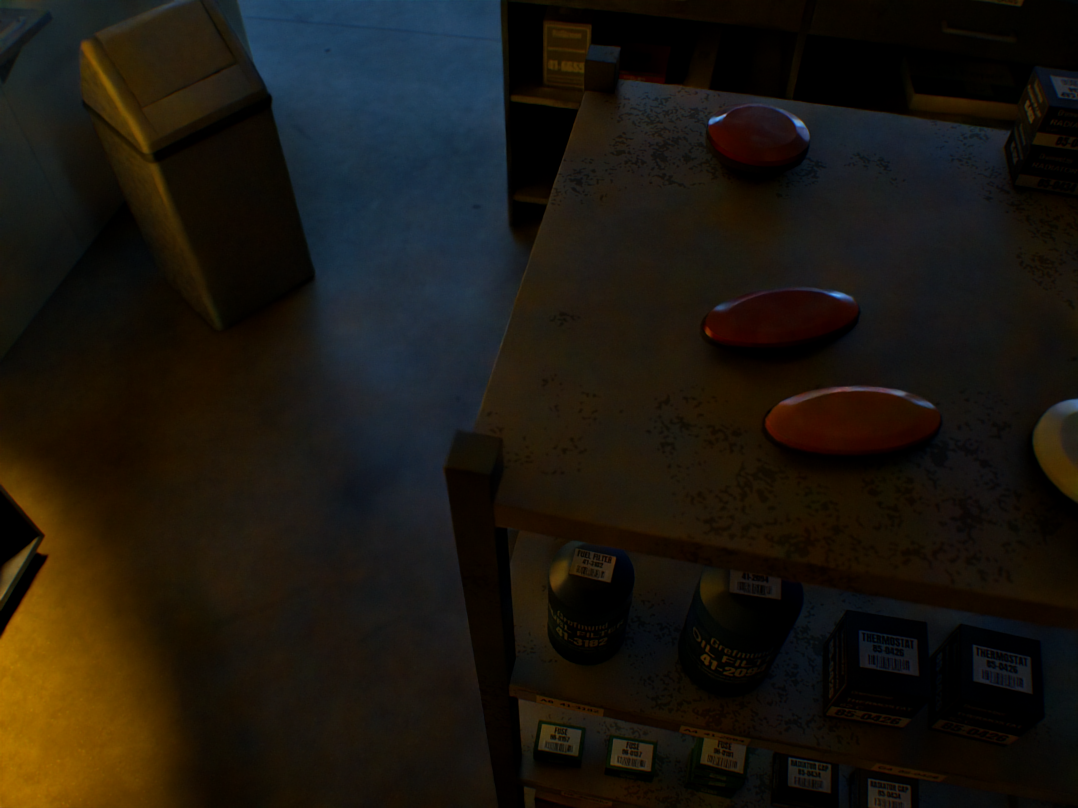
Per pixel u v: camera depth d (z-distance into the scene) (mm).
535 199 2667
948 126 957
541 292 794
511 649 917
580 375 732
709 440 689
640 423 700
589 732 1287
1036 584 605
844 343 752
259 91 2112
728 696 937
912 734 908
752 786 1234
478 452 635
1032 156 854
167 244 2331
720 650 858
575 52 2322
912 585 614
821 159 917
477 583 763
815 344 726
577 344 754
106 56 1924
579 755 1233
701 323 738
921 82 2347
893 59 2519
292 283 2567
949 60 2423
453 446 639
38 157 2439
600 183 893
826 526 639
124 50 1944
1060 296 787
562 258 822
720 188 887
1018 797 1211
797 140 874
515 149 2584
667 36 2597
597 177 899
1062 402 665
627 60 2362
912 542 629
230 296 2421
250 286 2454
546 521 656
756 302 739
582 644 921
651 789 1234
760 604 817
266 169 2263
